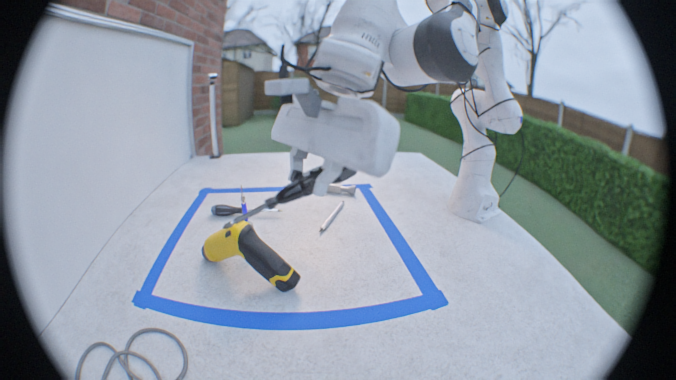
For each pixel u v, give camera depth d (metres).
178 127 0.888
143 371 0.130
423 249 0.493
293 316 0.321
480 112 0.519
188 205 0.617
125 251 0.362
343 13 0.246
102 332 0.141
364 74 0.228
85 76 0.220
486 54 0.438
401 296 0.367
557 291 0.268
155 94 0.637
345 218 0.616
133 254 0.364
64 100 0.167
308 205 0.673
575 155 1.887
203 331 0.255
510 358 0.181
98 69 0.265
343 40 0.243
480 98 0.512
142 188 0.601
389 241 0.525
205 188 0.736
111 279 0.264
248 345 0.254
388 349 0.263
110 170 0.408
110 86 0.346
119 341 0.151
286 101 0.236
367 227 0.579
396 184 0.842
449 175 0.963
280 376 0.213
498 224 0.576
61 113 0.166
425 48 0.219
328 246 0.503
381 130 0.218
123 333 0.170
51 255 0.128
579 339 0.124
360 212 0.648
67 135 0.200
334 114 0.268
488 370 0.179
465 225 0.582
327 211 0.646
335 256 0.473
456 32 0.193
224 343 0.246
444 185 0.852
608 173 1.166
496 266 0.409
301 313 0.329
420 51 0.230
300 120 0.304
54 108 0.140
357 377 0.219
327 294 0.373
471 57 0.207
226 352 0.232
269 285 0.381
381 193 0.766
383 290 0.383
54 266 0.129
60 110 0.161
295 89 0.225
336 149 0.254
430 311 0.326
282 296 0.360
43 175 0.129
